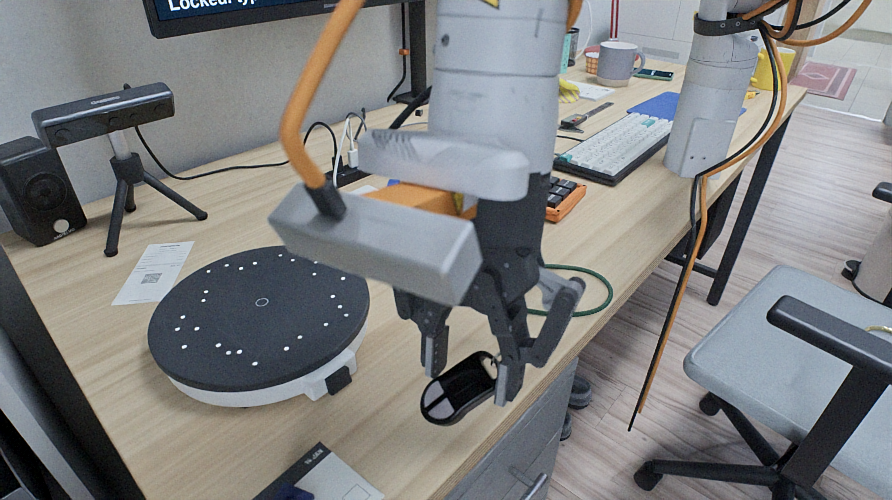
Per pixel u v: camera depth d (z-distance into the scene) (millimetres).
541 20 234
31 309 712
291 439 375
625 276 551
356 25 963
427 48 1130
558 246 602
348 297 461
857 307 931
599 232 630
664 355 1458
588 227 640
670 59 1506
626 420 1265
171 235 624
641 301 1671
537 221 283
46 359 754
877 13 5873
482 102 245
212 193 723
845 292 974
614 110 1052
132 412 393
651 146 838
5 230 652
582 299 517
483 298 307
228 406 392
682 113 744
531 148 257
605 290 530
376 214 196
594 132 937
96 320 487
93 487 622
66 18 617
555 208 652
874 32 6019
